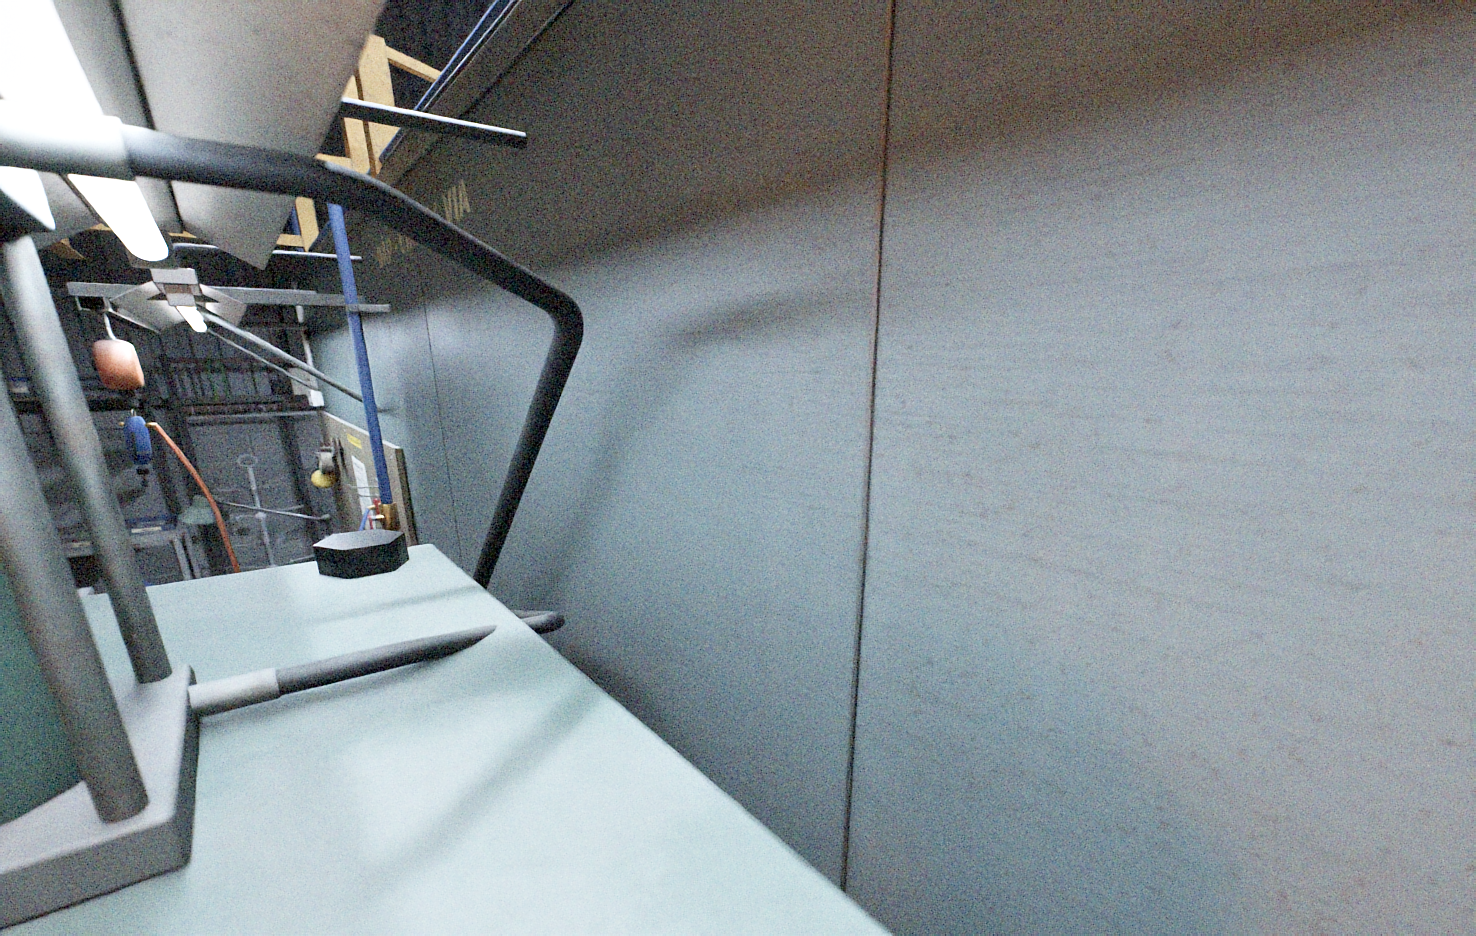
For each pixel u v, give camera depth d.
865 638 0.390
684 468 0.512
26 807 0.274
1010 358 0.284
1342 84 0.189
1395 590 0.200
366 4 0.180
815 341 0.375
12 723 0.269
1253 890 0.249
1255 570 0.228
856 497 0.373
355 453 1.877
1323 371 0.204
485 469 0.936
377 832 0.301
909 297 0.319
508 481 0.641
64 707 0.252
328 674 0.416
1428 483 0.190
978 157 0.277
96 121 0.240
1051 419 0.275
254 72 0.247
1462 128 0.173
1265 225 0.208
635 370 0.543
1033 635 0.301
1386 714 0.208
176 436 3.714
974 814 0.349
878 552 0.368
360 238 1.321
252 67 0.244
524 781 0.337
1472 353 0.179
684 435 0.503
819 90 0.337
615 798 0.323
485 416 0.889
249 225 0.504
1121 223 0.240
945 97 0.284
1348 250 0.194
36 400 3.440
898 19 0.294
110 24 0.247
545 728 0.386
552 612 0.636
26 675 0.272
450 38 4.103
